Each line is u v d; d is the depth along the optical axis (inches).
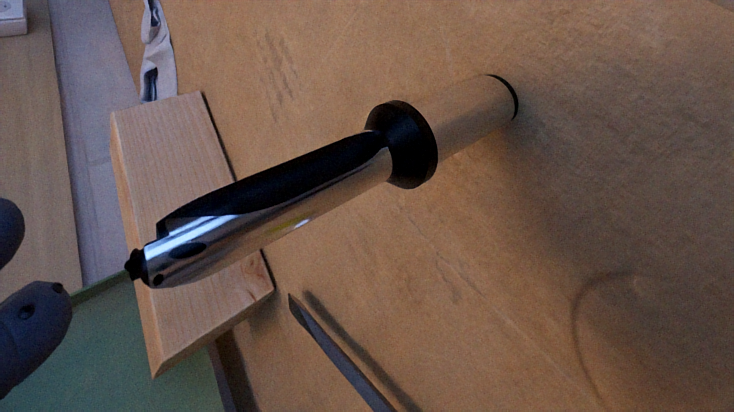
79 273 18.18
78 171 22.93
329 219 9.60
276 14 10.96
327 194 3.40
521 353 5.77
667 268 4.29
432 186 6.89
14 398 12.94
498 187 5.87
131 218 12.31
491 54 5.79
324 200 3.38
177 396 13.69
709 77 3.90
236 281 11.87
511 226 5.74
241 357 15.29
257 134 12.56
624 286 4.64
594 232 4.86
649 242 4.41
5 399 12.88
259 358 13.83
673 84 4.13
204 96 16.50
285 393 12.34
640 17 4.32
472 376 6.51
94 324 14.67
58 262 18.30
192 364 14.38
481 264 6.21
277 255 12.06
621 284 4.66
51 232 19.23
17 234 2.59
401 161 3.98
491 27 5.76
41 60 27.92
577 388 5.16
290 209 3.16
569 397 5.26
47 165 21.88
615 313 4.74
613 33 4.53
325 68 9.25
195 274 2.67
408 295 7.58
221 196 3.20
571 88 4.94
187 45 17.88
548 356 5.44
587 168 4.86
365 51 8.05
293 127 10.67
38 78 26.57
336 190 3.47
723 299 3.95
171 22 19.75
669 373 4.35
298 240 10.93
